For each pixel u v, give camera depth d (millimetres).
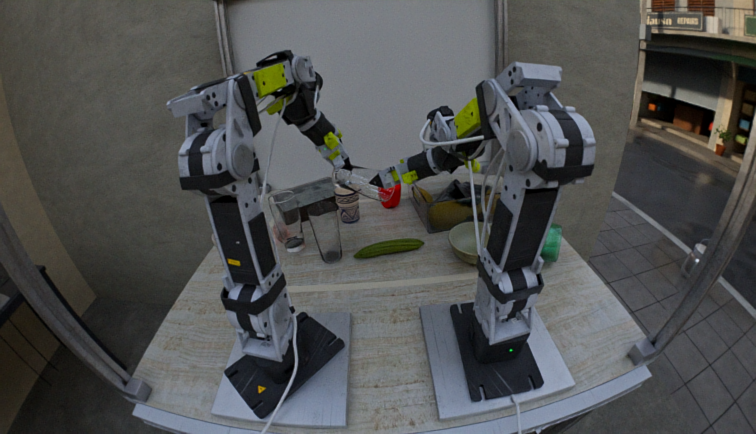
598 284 552
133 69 862
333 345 464
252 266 342
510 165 288
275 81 361
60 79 770
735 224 197
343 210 865
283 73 382
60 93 808
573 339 439
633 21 858
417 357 461
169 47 851
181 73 918
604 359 382
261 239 343
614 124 1139
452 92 1027
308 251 772
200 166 261
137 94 923
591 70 1004
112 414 797
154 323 1444
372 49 932
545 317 501
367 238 814
